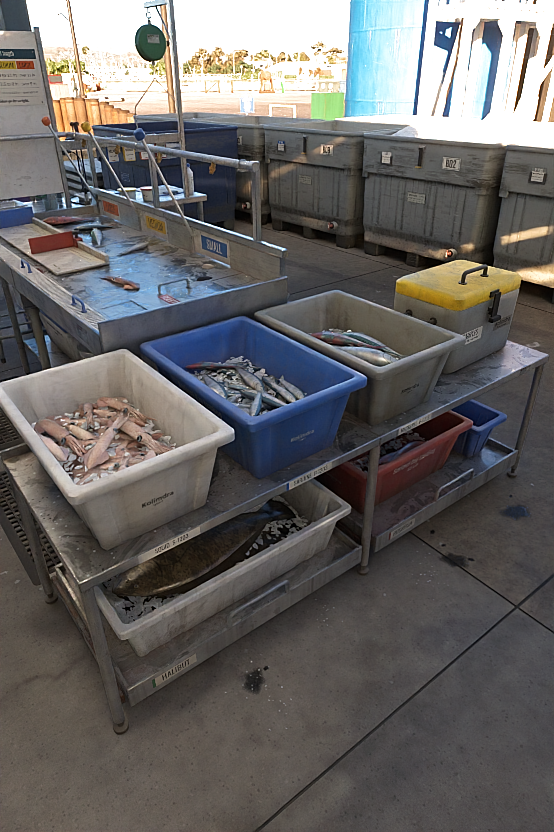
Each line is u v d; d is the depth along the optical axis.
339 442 1.740
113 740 1.565
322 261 5.554
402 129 5.443
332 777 1.476
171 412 1.556
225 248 2.339
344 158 5.465
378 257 5.653
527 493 2.463
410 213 5.138
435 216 4.948
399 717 1.612
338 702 1.653
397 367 1.651
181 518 1.449
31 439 1.333
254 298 2.041
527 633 1.849
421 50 7.709
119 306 1.994
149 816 1.403
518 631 1.856
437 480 2.345
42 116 3.061
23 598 1.996
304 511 2.080
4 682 1.719
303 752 1.532
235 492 1.537
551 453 2.719
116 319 1.747
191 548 1.844
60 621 1.909
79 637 1.854
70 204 3.323
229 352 1.984
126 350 1.761
